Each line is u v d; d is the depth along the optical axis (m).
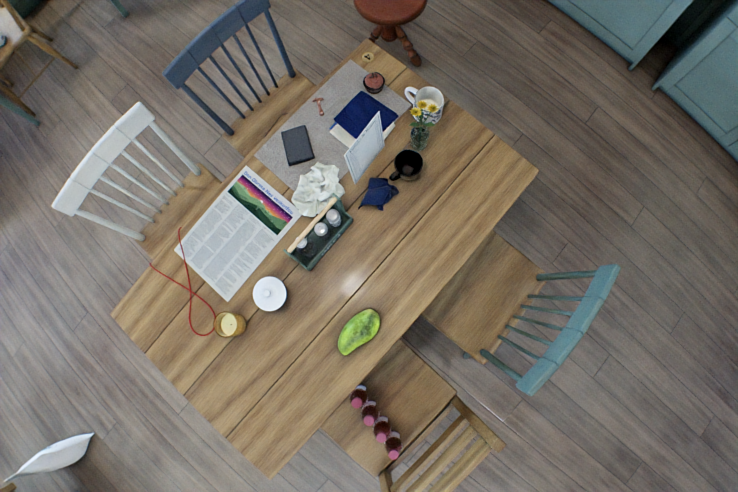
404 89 1.357
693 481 1.809
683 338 1.938
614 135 2.121
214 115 1.515
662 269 1.999
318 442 1.884
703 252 2.010
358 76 1.366
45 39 2.290
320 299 1.248
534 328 1.961
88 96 2.201
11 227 2.074
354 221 1.285
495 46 2.211
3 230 2.072
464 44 2.214
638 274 1.996
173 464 1.864
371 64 1.374
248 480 1.853
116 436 1.884
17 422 1.887
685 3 1.584
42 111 2.195
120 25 2.282
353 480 1.853
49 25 2.309
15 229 2.072
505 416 1.895
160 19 2.279
